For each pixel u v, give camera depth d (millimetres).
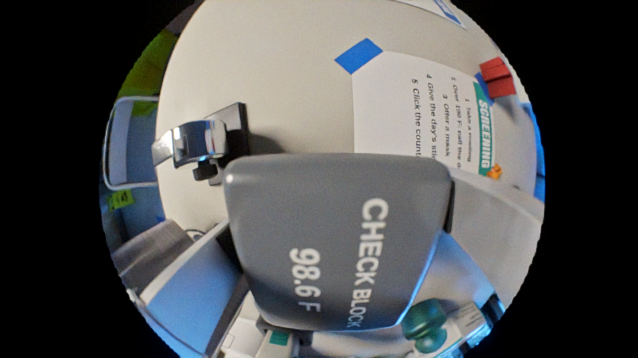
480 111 104
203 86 120
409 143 121
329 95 118
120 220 1262
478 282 156
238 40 106
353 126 122
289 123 125
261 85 118
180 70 114
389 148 124
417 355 174
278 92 119
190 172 142
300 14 97
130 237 1438
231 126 122
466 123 110
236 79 118
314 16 98
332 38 104
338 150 127
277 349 108
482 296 168
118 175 251
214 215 151
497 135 106
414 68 104
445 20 75
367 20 95
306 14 97
